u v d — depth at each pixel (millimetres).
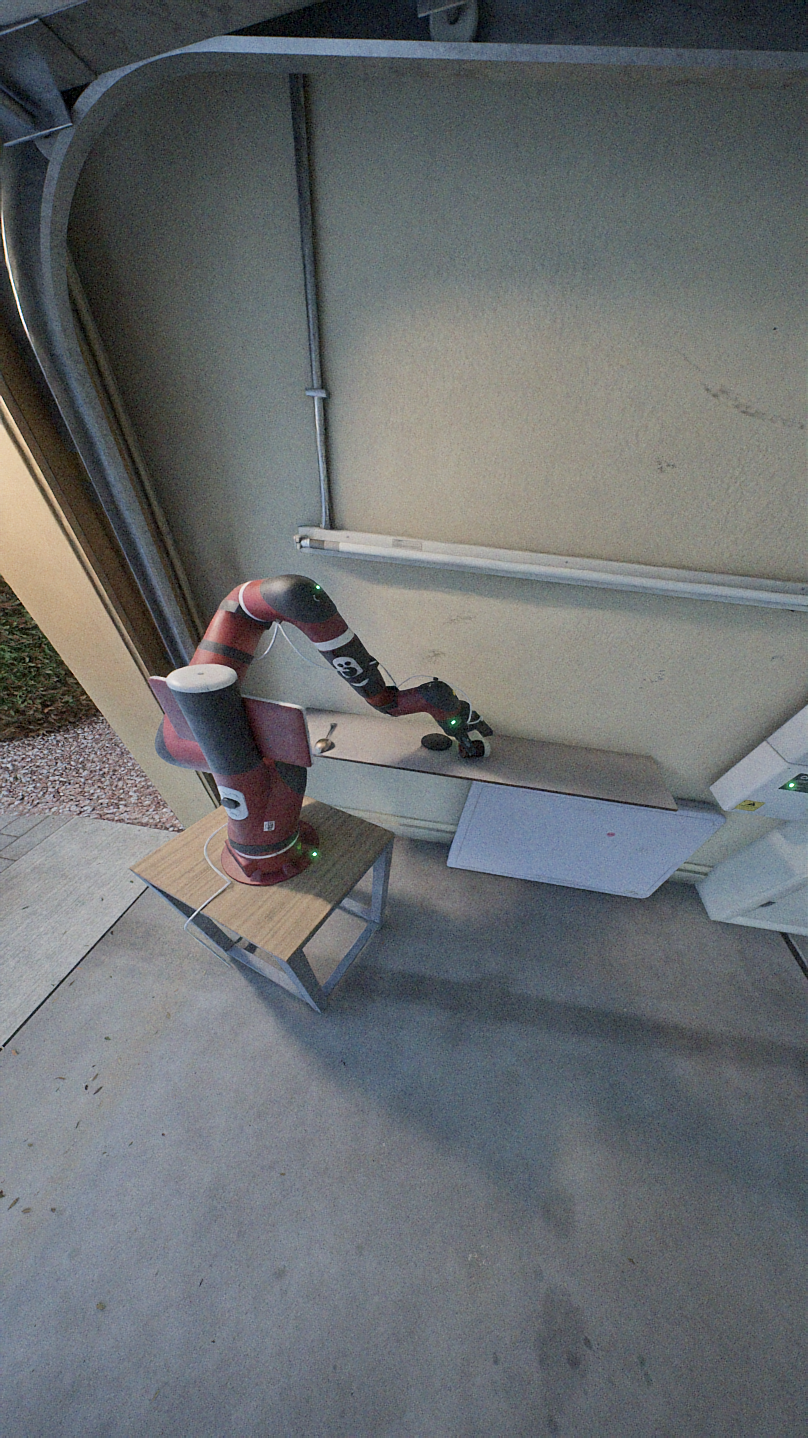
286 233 603
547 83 483
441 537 898
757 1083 1230
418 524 885
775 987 1482
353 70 399
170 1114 1061
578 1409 768
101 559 829
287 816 743
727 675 1046
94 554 815
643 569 848
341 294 641
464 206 559
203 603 1133
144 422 819
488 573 907
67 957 1361
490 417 727
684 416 686
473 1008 1337
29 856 1675
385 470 816
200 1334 800
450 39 372
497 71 386
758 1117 1161
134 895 1569
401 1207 961
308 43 382
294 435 795
